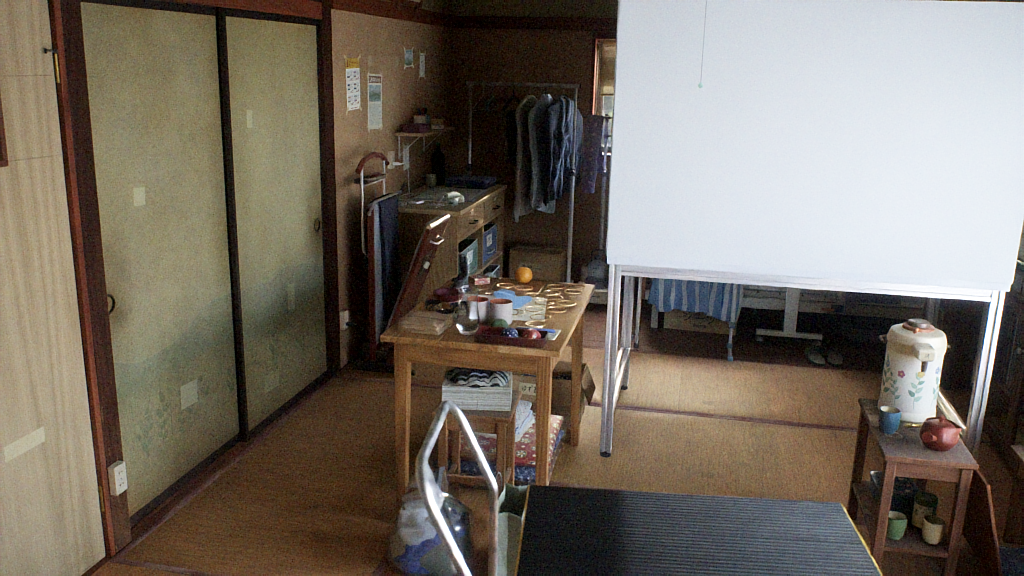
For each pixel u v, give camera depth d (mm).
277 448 3629
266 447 3636
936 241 3131
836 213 3182
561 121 5752
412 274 4395
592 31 5912
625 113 3257
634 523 1845
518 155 5710
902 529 2710
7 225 2289
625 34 3189
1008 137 2999
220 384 3501
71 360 2572
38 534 2484
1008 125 2990
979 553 2777
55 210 2460
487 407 2960
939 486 3419
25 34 2297
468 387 2943
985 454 3717
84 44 2582
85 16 2576
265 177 3667
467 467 3289
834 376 4645
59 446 2546
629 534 1802
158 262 3031
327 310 4389
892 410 2795
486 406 2959
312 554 2853
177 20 3029
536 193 5868
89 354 2625
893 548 2688
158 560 2792
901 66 3018
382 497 3242
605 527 1826
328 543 2921
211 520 3047
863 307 5056
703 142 3223
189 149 3164
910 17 2975
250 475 3389
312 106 4055
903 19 2981
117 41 2727
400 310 4477
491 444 3308
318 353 4331
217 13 3271
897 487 2936
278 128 3746
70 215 2519
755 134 3177
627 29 3184
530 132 5623
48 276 2453
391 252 4591
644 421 3998
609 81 5996
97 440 2693
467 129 6259
